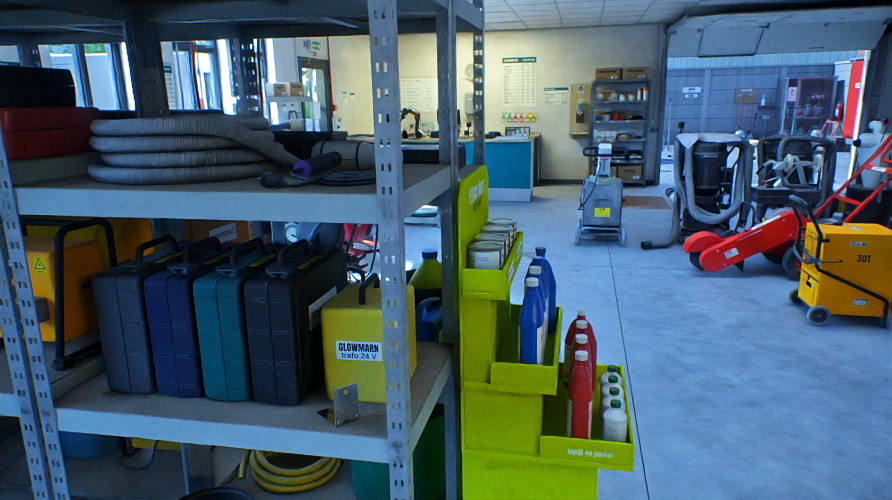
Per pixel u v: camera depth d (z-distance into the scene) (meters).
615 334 4.239
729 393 3.394
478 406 1.914
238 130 1.528
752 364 3.748
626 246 6.655
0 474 2.671
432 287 2.369
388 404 1.437
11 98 1.669
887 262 4.211
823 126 16.480
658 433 3.007
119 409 1.629
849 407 3.235
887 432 3.001
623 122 10.918
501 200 9.630
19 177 1.602
